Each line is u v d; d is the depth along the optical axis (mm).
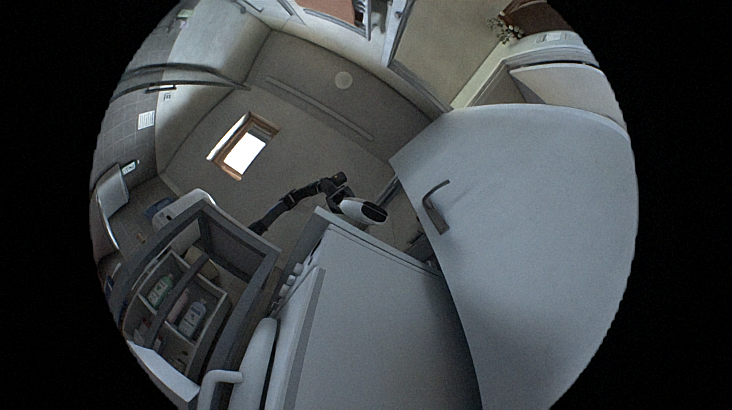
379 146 1806
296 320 151
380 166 1879
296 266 302
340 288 221
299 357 111
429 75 1306
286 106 1505
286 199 763
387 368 144
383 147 1810
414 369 155
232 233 373
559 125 196
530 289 145
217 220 356
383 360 153
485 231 295
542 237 172
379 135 1735
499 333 141
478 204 358
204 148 1067
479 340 158
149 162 553
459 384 143
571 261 99
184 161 947
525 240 202
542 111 270
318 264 233
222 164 1260
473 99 1030
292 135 1497
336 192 612
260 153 1336
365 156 1816
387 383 124
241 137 1378
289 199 783
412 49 1153
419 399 109
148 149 487
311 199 1492
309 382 92
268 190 1332
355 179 1717
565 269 104
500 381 76
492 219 297
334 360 127
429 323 256
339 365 125
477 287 232
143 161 467
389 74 1112
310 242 374
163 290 318
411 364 162
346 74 1223
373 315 212
